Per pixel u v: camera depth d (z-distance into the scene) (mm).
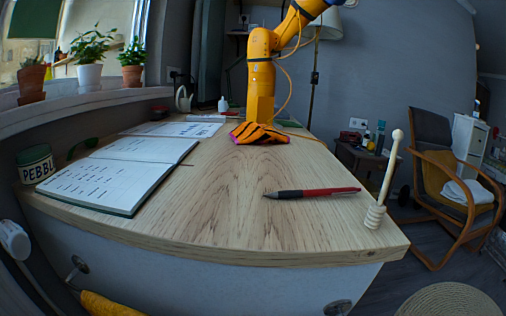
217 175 302
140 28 682
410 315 581
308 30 1266
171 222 188
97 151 342
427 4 1026
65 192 186
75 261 206
